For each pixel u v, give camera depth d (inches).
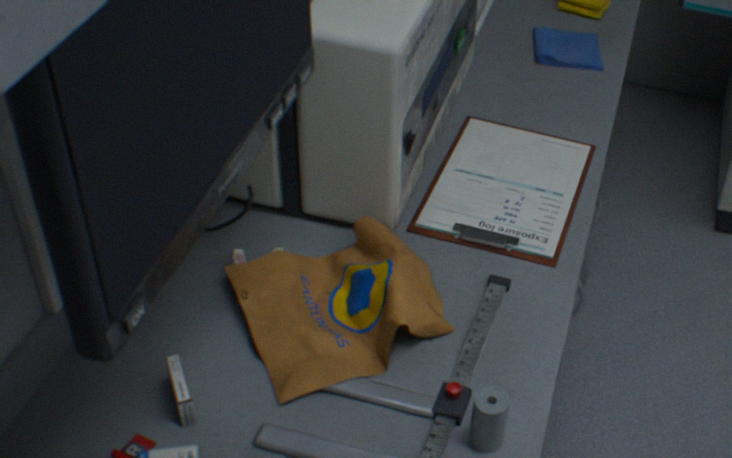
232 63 37.70
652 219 117.59
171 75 32.91
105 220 30.54
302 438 45.09
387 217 55.41
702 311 106.84
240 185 55.65
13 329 44.05
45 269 44.38
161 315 50.11
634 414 94.87
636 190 121.44
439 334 51.28
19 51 20.05
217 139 37.78
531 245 57.55
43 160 27.43
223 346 49.12
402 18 50.35
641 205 119.34
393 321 48.19
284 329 48.87
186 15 33.09
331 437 45.90
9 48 19.71
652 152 127.96
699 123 134.54
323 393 47.75
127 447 43.85
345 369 48.17
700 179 124.90
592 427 93.03
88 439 44.13
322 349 48.72
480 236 56.99
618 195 120.22
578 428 92.72
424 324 50.01
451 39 60.73
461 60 65.75
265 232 55.69
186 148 35.22
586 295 106.34
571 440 91.57
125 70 29.86
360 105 50.80
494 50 73.71
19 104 26.27
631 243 113.79
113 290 31.99
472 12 65.30
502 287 54.18
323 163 53.66
